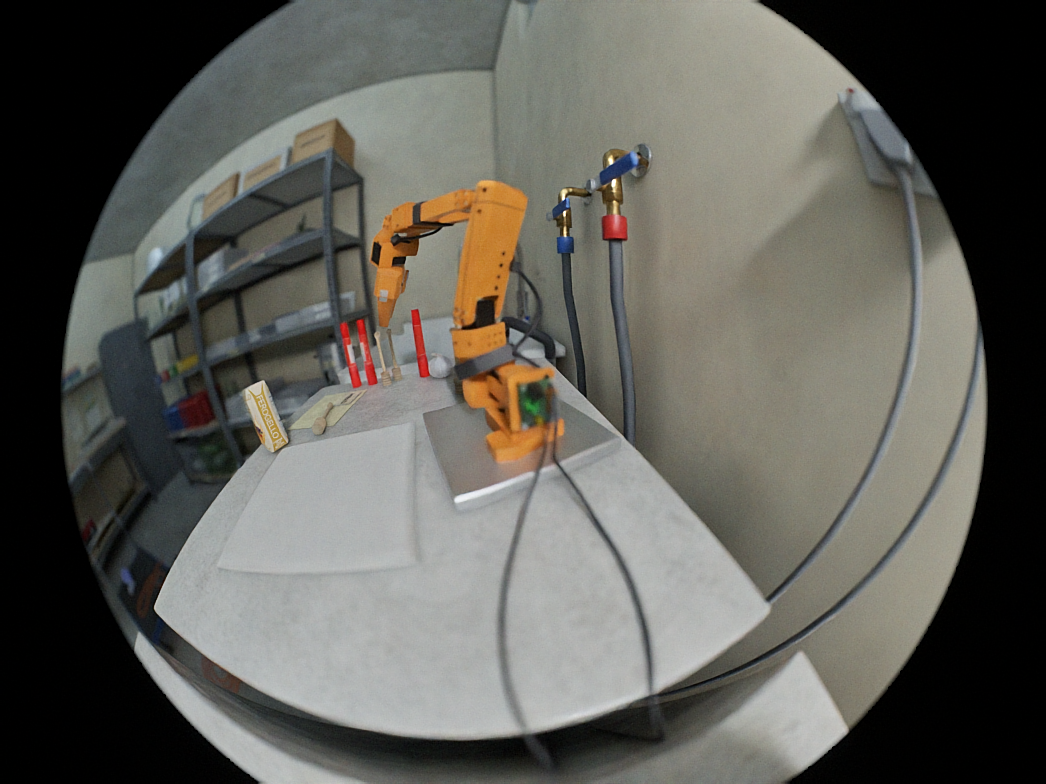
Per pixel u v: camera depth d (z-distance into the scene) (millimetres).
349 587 133
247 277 996
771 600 116
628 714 181
